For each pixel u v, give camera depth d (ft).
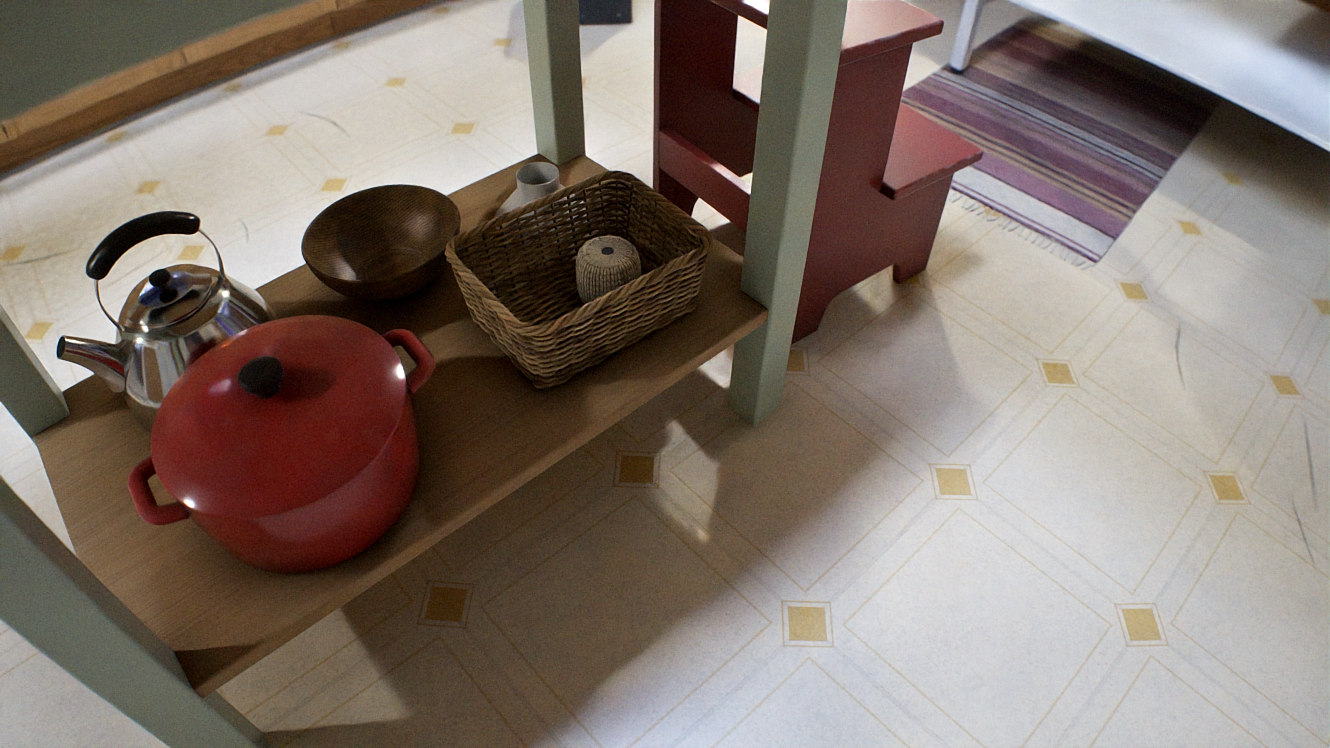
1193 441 3.697
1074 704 2.836
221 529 2.147
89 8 1.087
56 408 2.737
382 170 5.155
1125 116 5.868
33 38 1.052
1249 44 5.336
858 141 3.358
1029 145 5.470
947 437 3.712
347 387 2.330
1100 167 5.325
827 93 2.595
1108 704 2.829
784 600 3.153
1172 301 4.404
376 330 3.109
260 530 2.135
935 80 6.093
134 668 1.886
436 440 2.750
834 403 3.847
